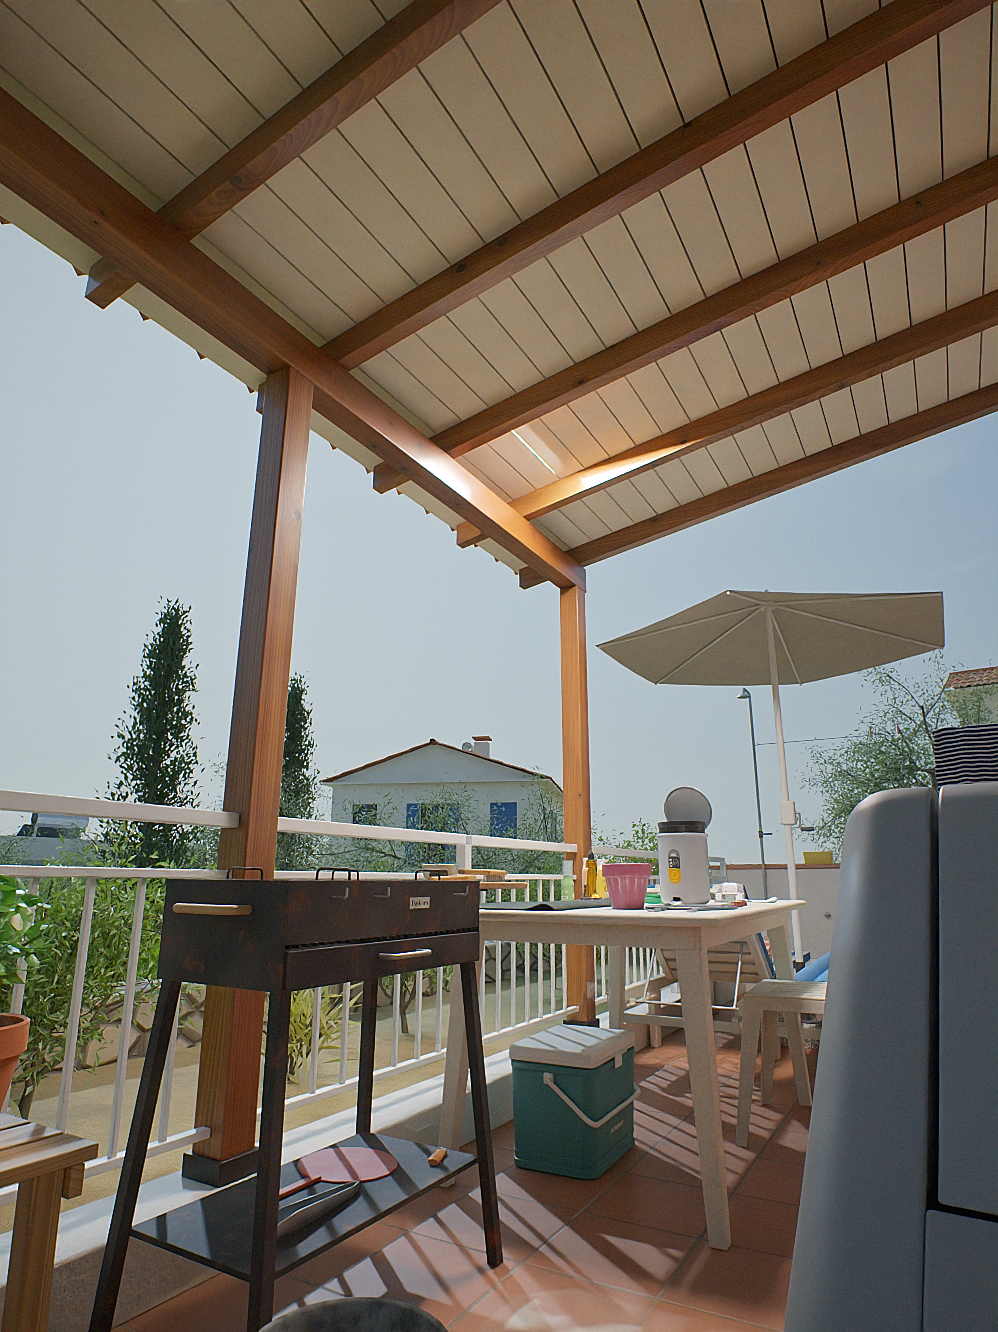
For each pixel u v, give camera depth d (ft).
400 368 8.432
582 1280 5.004
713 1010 15.037
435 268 7.251
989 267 8.155
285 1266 3.805
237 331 6.668
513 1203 6.228
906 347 8.855
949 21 5.385
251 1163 5.520
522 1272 5.109
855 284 8.153
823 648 15.585
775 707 14.069
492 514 10.243
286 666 6.568
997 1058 0.797
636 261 7.494
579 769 11.716
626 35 5.521
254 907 4.284
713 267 7.690
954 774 16.716
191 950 4.458
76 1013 4.752
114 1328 4.373
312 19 5.148
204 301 6.311
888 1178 0.754
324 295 7.363
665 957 12.394
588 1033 7.820
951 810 1.086
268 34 5.194
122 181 6.015
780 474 11.367
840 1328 0.675
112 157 5.824
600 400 9.417
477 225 6.873
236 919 4.333
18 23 4.895
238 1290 4.834
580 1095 6.885
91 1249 4.338
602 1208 6.131
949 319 8.675
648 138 6.304
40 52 5.075
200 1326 4.421
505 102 5.870
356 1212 4.448
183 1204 4.983
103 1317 4.018
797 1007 7.761
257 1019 5.801
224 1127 5.414
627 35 5.522
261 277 7.065
